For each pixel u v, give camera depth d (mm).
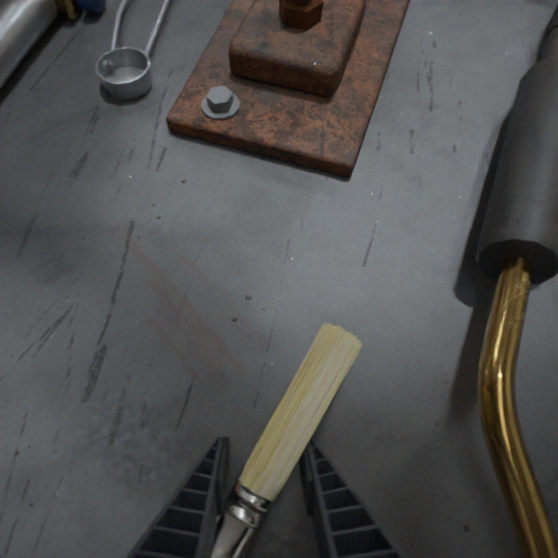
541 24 331
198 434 218
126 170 282
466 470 210
